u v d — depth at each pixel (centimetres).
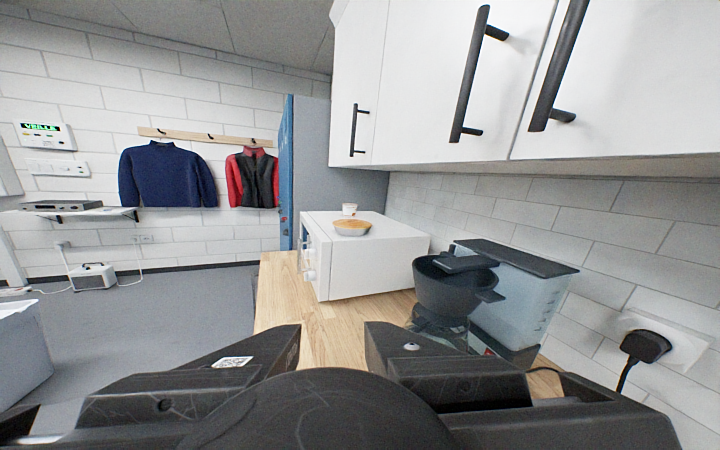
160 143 181.1
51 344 130.5
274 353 8.6
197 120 191.4
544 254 50.6
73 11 142.5
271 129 213.1
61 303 167.3
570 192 45.9
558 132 20.3
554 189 48.4
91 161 177.1
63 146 165.0
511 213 57.2
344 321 59.3
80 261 196.6
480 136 27.8
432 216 85.3
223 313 167.0
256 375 6.0
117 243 201.5
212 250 232.2
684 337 31.9
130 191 181.9
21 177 166.8
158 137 186.3
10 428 5.0
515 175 56.0
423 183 89.6
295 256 101.8
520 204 55.1
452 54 31.6
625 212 38.8
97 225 192.1
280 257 99.6
